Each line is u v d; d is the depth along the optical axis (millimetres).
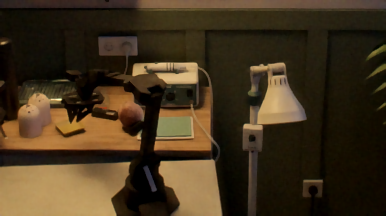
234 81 3551
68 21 3460
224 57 3512
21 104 3366
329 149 3658
